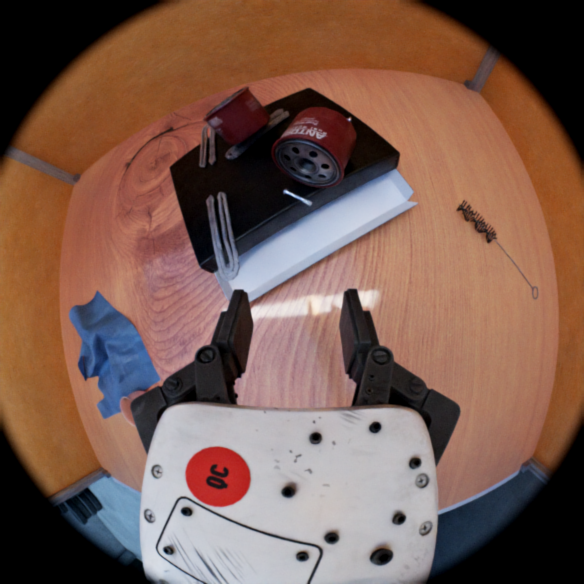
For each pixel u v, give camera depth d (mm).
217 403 75
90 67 163
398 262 372
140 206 471
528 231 315
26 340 353
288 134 234
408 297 367
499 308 330
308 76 419
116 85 279
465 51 200
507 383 313
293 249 401
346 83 401
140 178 480
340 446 57
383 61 353
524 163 306
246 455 55
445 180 359
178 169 401
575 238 193
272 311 403
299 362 392
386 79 384
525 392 297
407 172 374
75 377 509
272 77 435
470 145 346
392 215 350
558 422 199
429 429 69
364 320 105
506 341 322
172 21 159
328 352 385
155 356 441
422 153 368
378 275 377
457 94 347
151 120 484
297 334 395
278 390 395
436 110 361
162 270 446
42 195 409
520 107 203
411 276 367
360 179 327
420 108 369
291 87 424
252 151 358
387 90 384
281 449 57
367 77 393
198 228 351
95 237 502
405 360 362
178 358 431
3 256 262
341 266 388
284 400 393
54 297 513
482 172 341
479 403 325
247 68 388
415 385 83
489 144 334
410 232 370
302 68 408
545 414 265
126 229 475
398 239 374
